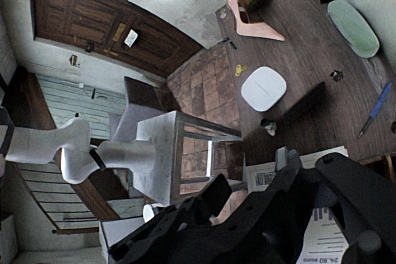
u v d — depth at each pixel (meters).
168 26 1.348
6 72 0.808
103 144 0.507
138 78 2.094
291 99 0.264
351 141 0.173
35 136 0.276
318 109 0.223
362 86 0.157
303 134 0.242
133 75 2.004
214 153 1.403
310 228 0.196
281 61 0.282
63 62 1.370
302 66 0.247
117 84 2.151
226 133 0.813
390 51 0.096
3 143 0.158
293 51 0.261
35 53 1.018
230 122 1.321
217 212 0.101
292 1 0.249
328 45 0.201
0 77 0.682
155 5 1.011
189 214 0.078
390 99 0.116
